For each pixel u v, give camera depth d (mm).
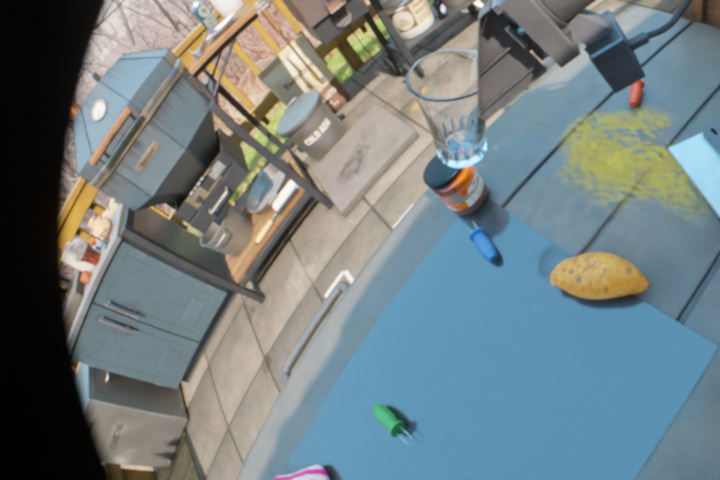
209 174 733
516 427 354
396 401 359
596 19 267
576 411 364
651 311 415
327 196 1295
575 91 590
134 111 365
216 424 768
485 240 438
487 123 1428
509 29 217
